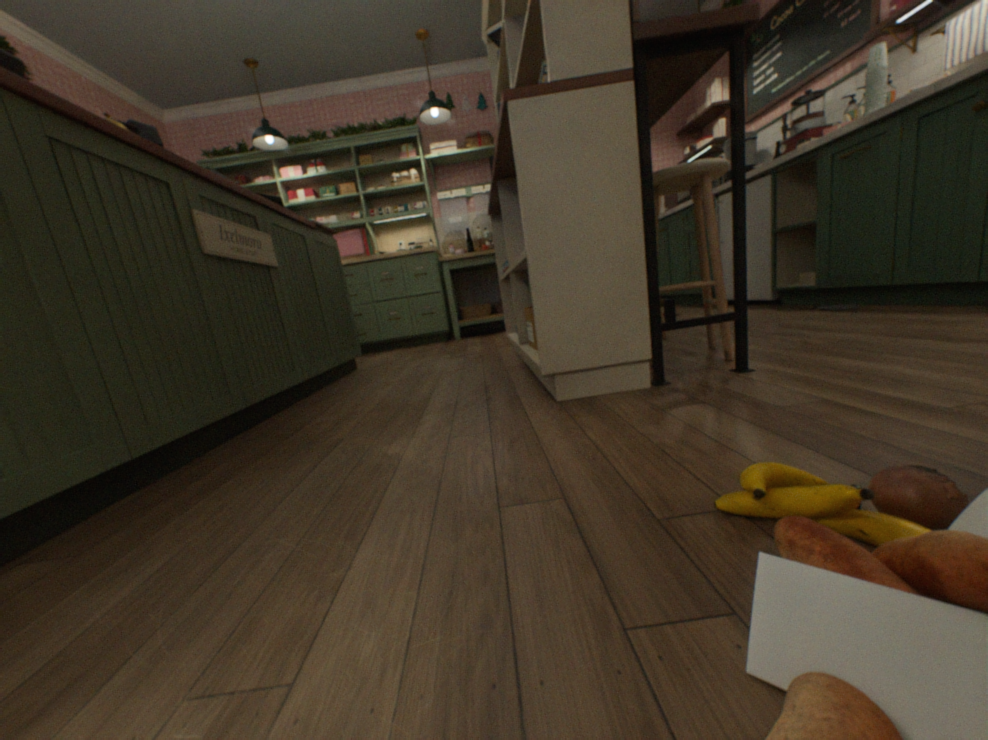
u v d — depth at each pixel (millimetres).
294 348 1747
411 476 782
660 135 3999
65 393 782
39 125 805
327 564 536
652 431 818
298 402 1781
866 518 416
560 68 962
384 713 323
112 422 863
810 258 2510
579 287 1070
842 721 217
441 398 1418
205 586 530
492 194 1815
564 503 596
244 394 1341
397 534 583
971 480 501
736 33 977
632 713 294
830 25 2463
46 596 565
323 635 414
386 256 3573
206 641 431
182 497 860
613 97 977
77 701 380
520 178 1011
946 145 1546
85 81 3105
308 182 3954
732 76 1006
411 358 2812
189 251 1183
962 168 1508
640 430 834
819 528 365
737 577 405
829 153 2023
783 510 466
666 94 1268
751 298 2772
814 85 2646
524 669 342
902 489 417
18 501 675
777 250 2496
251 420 1433
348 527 625
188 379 1108
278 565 552
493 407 1191
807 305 2350
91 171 911
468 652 367
